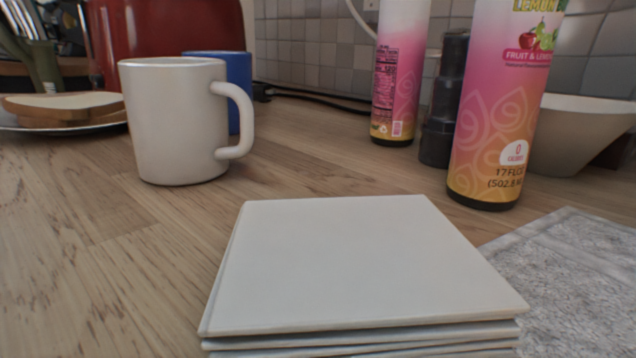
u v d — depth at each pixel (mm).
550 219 241
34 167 314
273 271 138
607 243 215
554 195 290
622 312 163
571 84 476
